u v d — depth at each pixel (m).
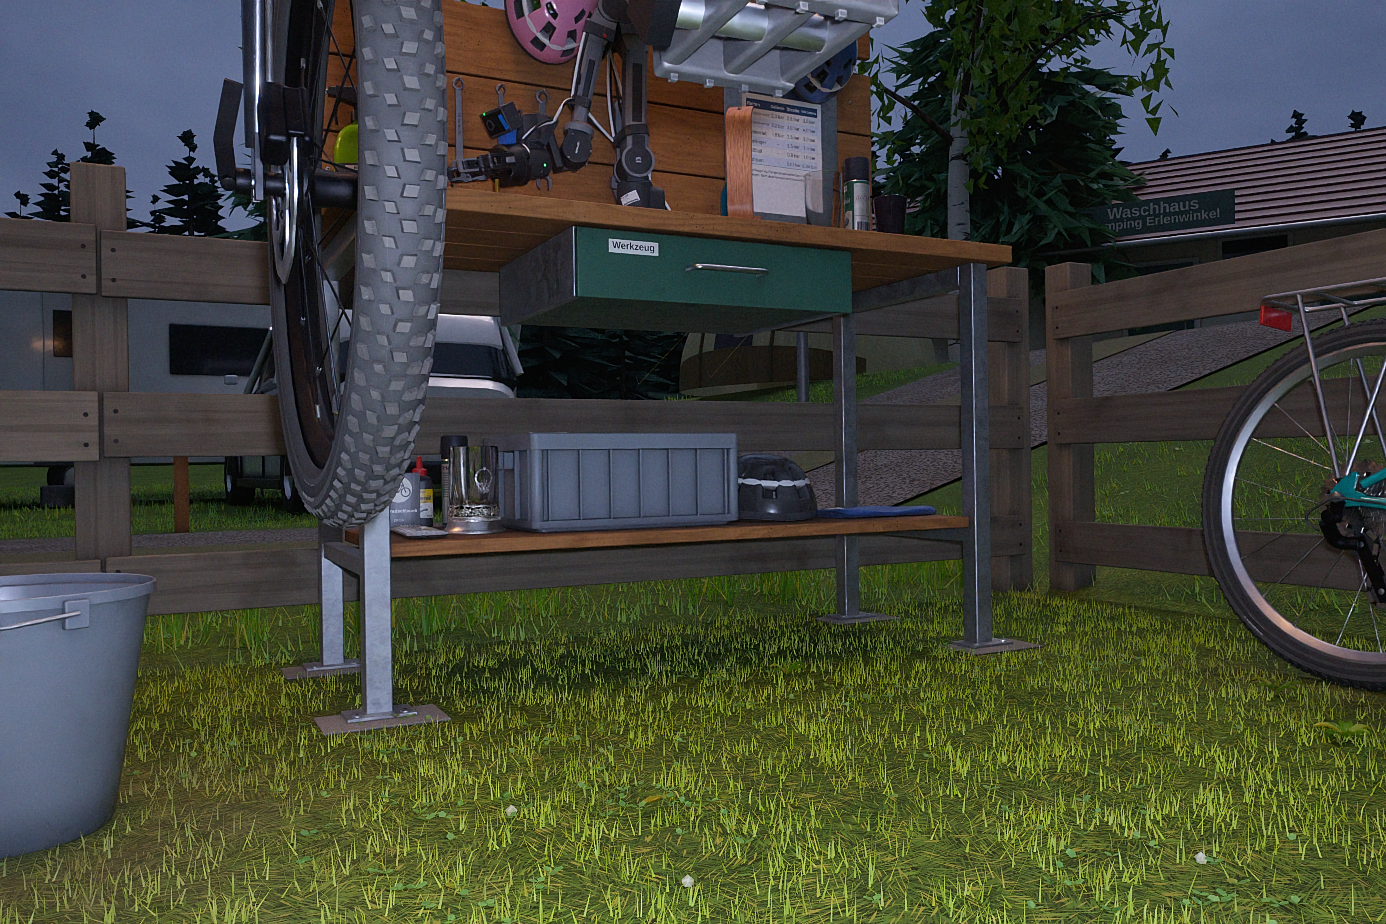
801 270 1.929
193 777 1.267
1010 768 1.294
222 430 2.046
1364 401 2.195
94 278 1.951
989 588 2.143
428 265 0.604
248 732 1.527
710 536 1.874
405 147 0.578
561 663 2.022
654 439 1.898
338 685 1.848
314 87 0.771
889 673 1.881
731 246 1.864
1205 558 2.531
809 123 2.465
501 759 1.367
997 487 3.014
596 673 1.920
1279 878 0.946
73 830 1.085
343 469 0.686
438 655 2.127
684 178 2.320
